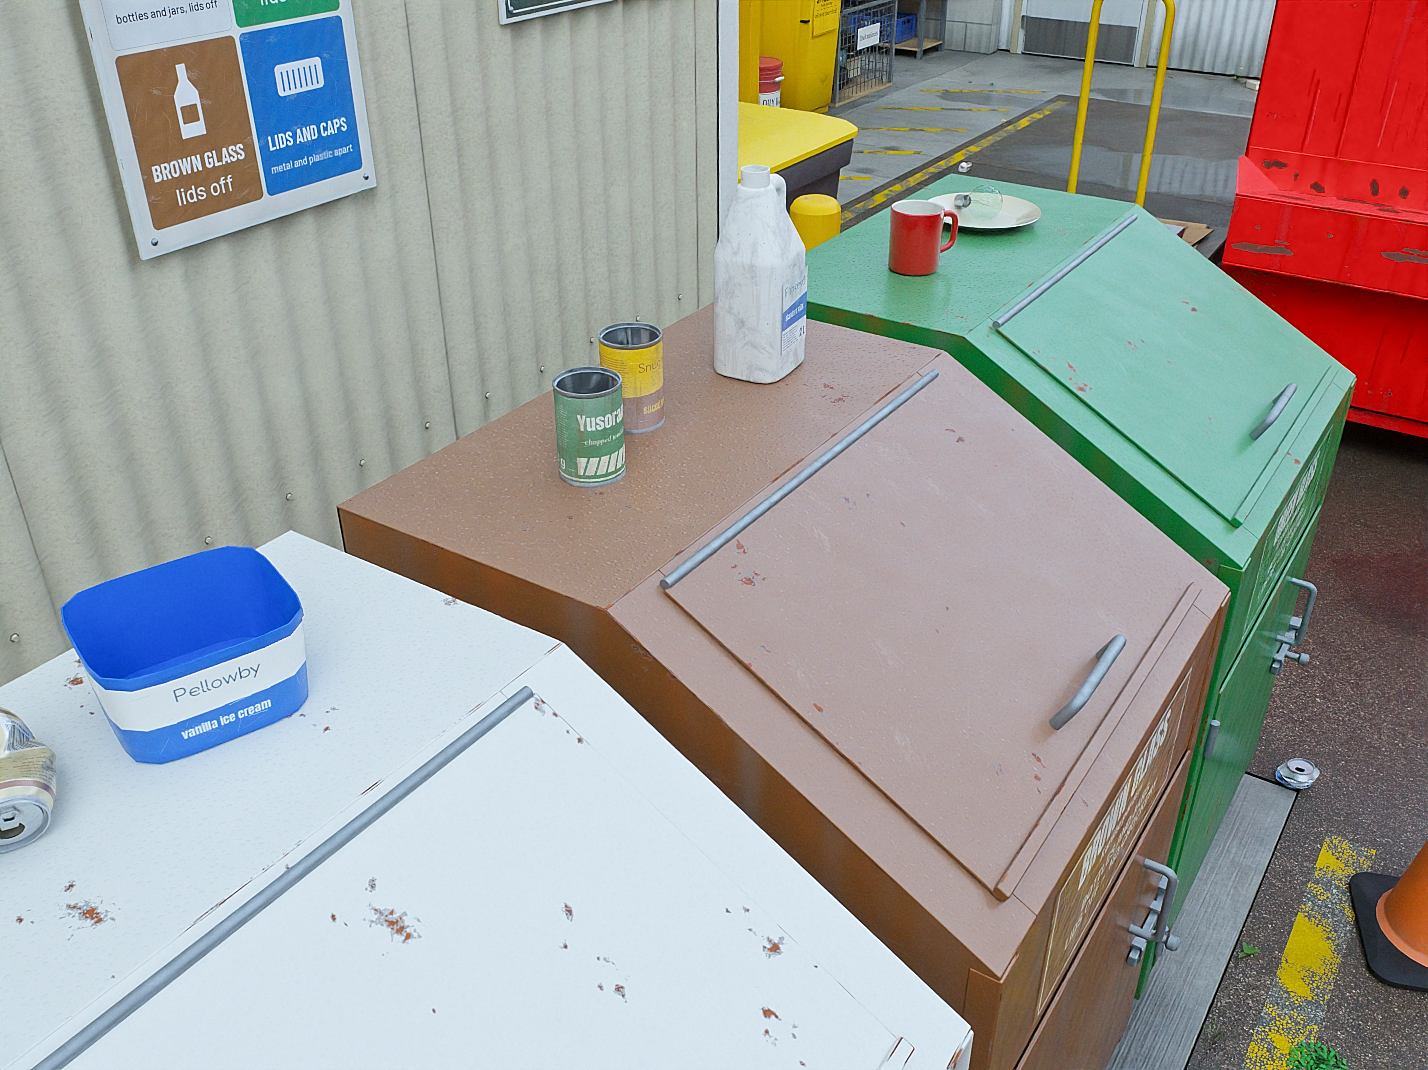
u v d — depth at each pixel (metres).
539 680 1.126
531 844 1.017
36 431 1.629
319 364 1.991
